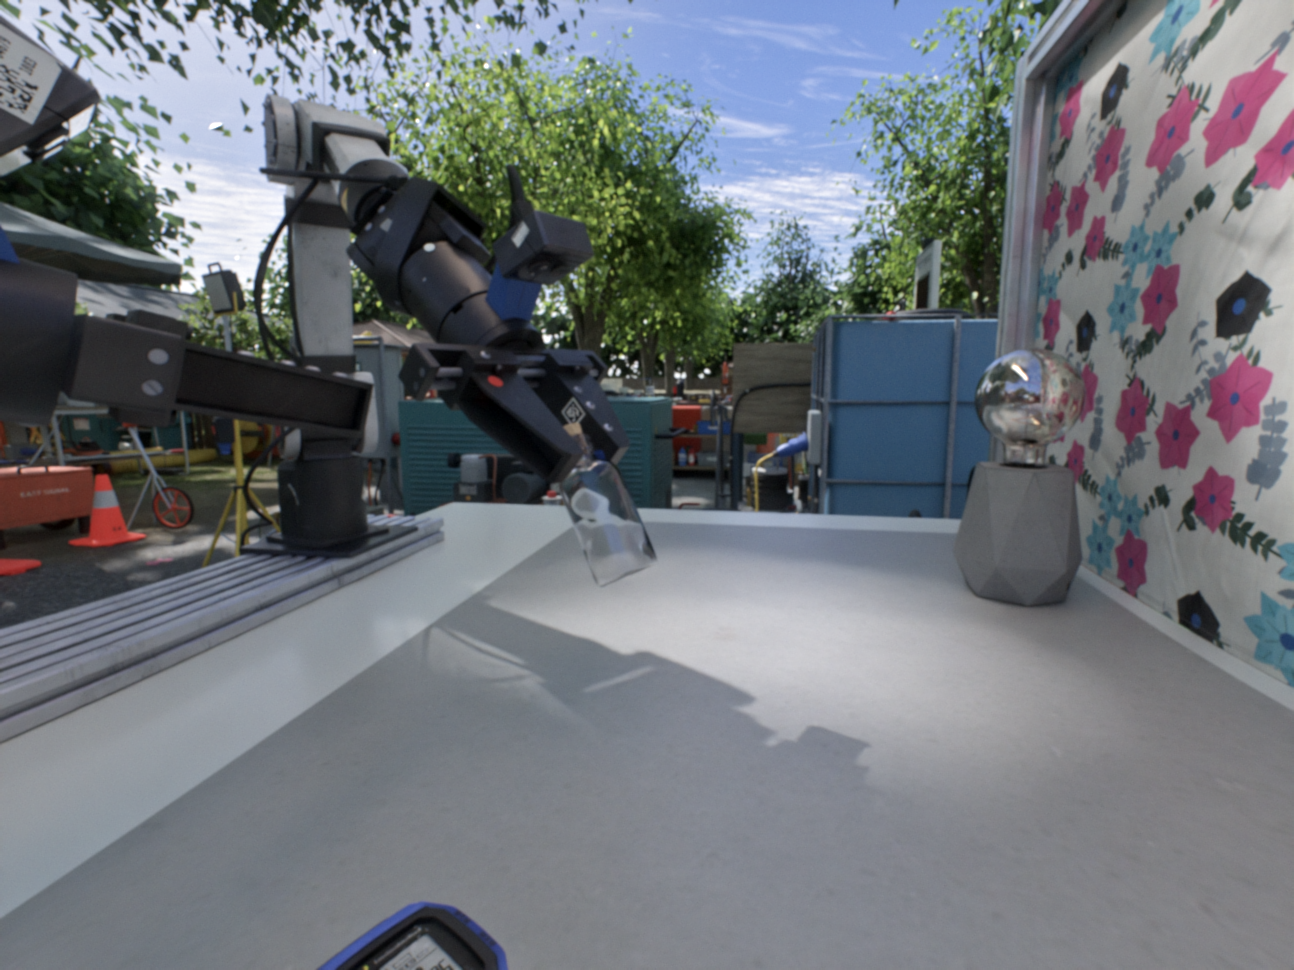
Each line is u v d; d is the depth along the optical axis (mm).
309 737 397
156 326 225
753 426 3683
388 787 349
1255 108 548
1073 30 788
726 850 303
